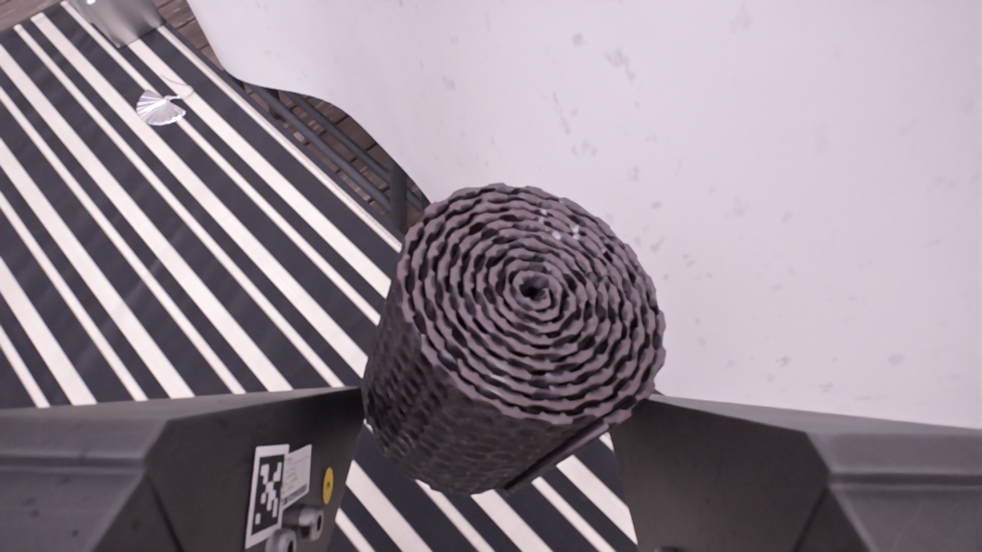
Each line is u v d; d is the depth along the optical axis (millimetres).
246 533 76
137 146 336
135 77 364
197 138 338
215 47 346
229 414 71
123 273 296
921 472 52
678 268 179
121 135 341
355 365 268
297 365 269
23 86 363
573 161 170
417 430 123
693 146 138
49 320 284
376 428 146
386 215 1248
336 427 122
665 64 125
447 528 234
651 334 120
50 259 301
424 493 241
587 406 108
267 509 83
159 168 328
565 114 157
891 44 94
